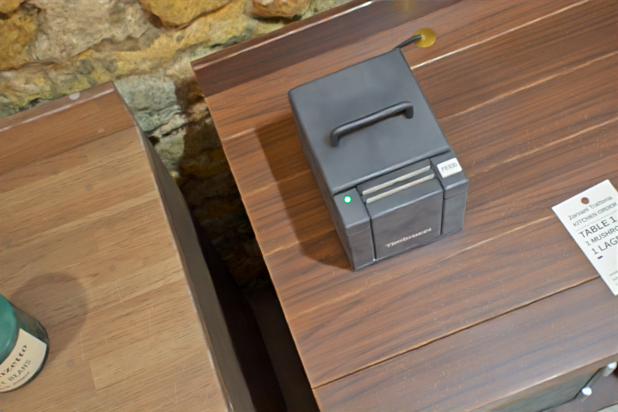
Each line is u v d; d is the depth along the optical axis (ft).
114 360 3.192
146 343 3.206
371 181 2.870
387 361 3.068
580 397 5.280
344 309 3.172
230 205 4.980
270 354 6.173
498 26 3.638
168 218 3.456
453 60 3.591
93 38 3.352
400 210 2.839
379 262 3.214
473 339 3.066
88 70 3.538
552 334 3.041
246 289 6.289
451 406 2.973
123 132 3.630
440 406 2.977
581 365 2.984
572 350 3.009
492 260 3.187
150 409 3.095
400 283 3.190
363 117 2.868
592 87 3.456
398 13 3.621
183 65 3.691
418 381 3.024
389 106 2.879
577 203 3.243
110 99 3.415
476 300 3.127
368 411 2.999
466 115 3.469
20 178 3.589
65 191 3.536
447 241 3.241
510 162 3.354
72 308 3.304
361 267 3.192
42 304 3.326
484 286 3.147
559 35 3.581
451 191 2.854
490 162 3.364
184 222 3.985
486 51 3.591
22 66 3.345
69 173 3.572
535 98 3.465
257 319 6.301
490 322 3.086
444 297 3.146
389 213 2.827
